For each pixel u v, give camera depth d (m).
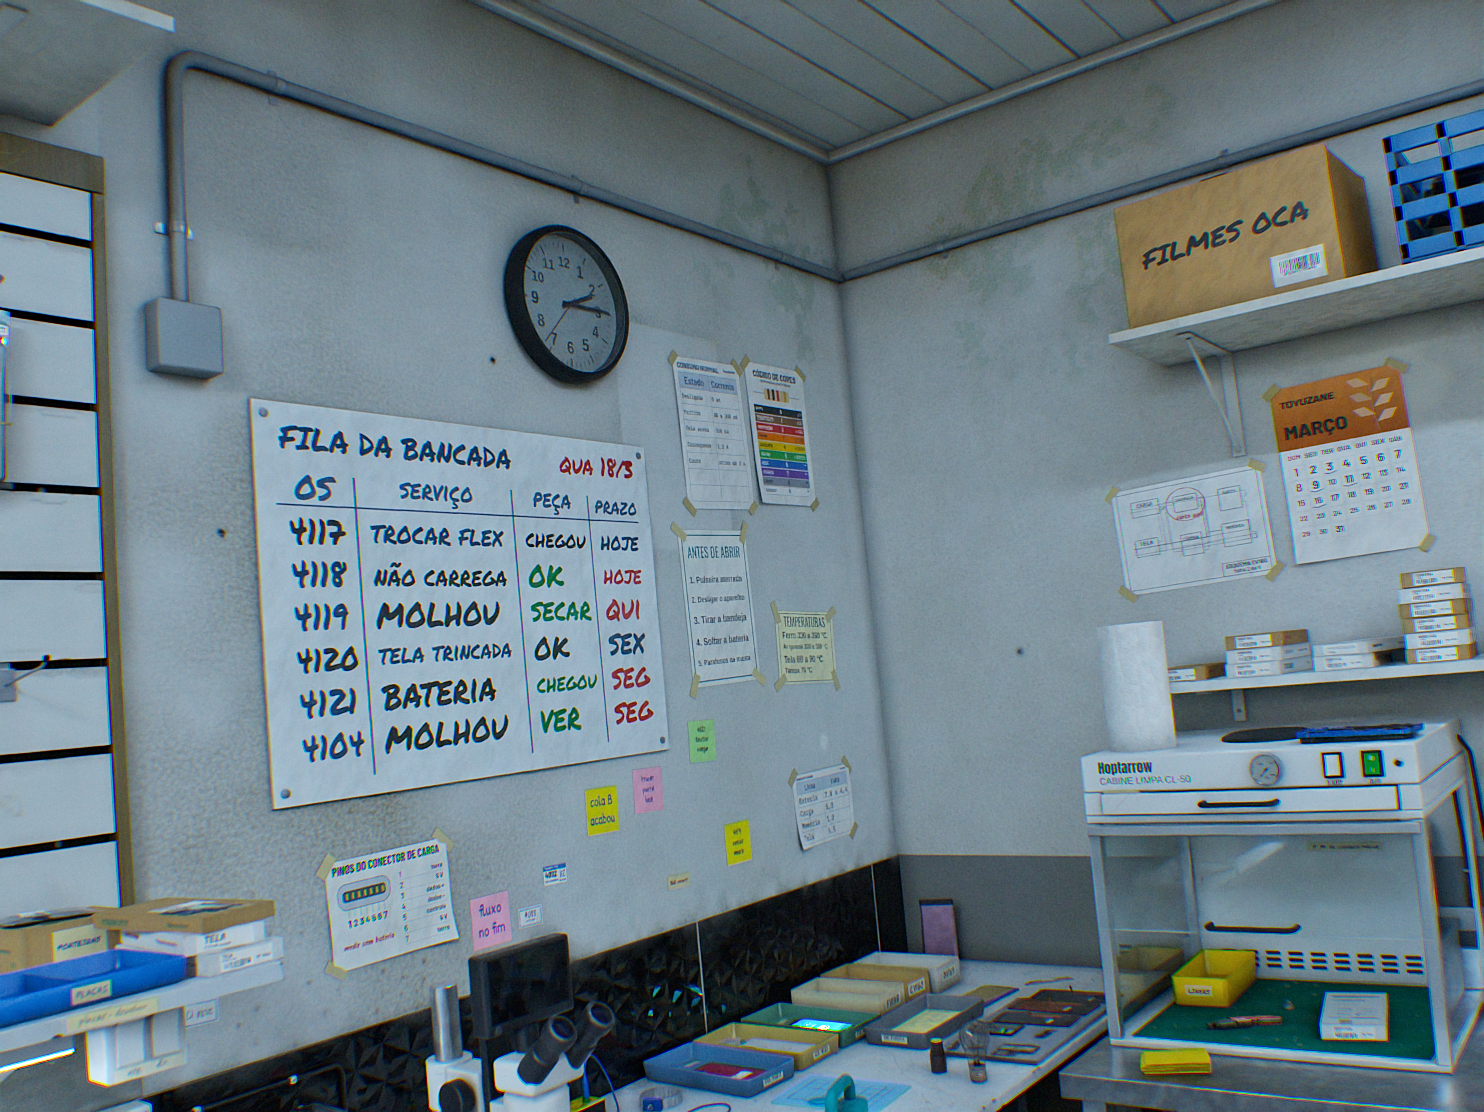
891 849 2.840
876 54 2.511
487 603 1.995
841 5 2.308
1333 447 2.307
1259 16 2.398
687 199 2.557
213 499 1.653
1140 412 2.534
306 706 1.715
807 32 2.398
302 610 1.730
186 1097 1.508
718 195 2.644
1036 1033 2.135
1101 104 2.593
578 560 2.168
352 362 1.858
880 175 2.916
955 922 2.762
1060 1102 2.603
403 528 1.885
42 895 1.399
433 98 2.049
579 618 2.151
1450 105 2.192
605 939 2.108
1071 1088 1.926
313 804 1.711
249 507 1.693
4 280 1.453
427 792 1.863
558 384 2.194
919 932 2.816
